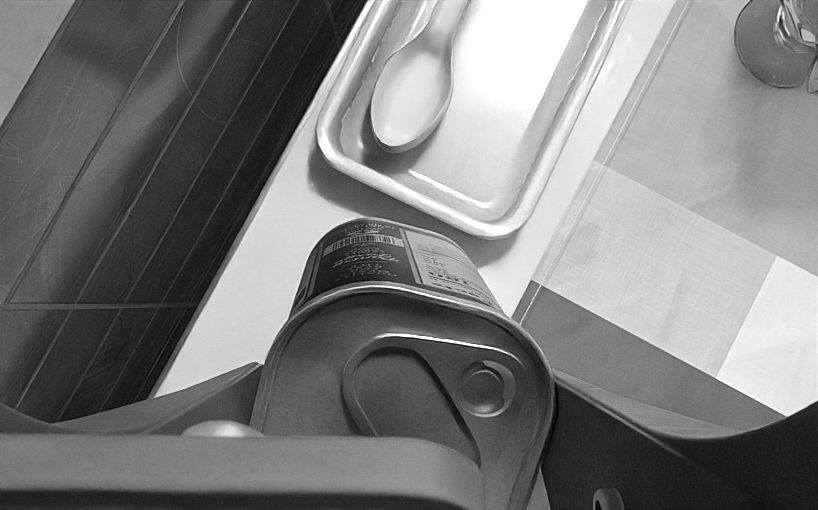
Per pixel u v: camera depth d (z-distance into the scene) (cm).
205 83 35.9
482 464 13.3
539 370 13.1
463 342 12.7
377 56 40.5
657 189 40.6
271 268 40.8
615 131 40.9
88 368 40.7
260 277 40.7
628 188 40.6
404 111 39.5
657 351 39.9
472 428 13.1
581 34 41.0
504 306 40.4
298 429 13.1
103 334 40.2
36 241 28.6
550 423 13.1
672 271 40.2
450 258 17.1
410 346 12.7
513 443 13.5
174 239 43.0
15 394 33.8
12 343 31.0
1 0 20.3
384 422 13.2
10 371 32.1
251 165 49.7
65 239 30.7
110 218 33.6
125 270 38.5
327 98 38.5
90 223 32.1
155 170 35.6
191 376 40.4
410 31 41.4
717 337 39.9
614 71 41.2
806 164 40.5
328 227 40.9
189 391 11.4
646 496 8.9
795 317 39.9
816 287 40.0
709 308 40.0
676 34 41.2
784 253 40.2
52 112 25.2
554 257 40.4
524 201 37.8
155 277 43.3
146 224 37.9
